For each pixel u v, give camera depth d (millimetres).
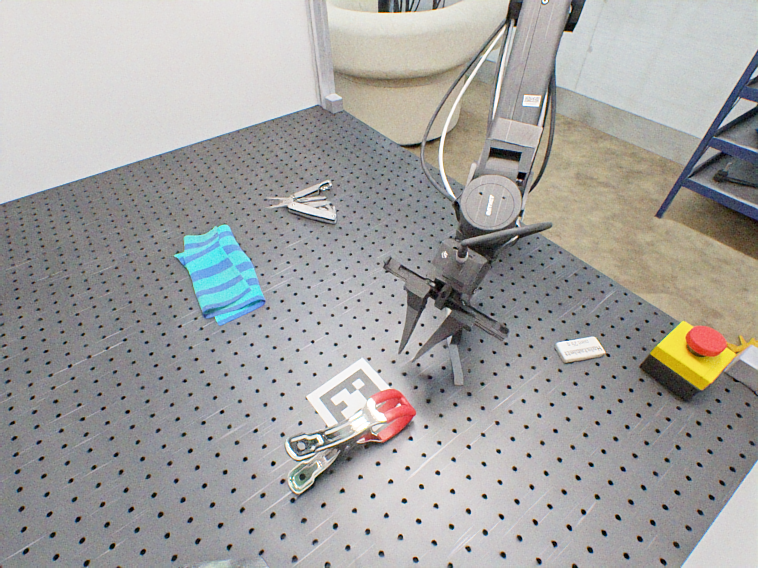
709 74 2008
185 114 969
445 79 2191
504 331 468
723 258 1766
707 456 476
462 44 1981
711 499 451
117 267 720
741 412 512
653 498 447
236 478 471
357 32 1874
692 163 1742
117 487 467
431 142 2518
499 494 453
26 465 486
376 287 672
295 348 593
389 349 588
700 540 418
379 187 871
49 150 853
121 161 948
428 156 2404
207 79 952
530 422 509
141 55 850
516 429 503
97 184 902
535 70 454
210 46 916
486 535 434
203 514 446
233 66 969
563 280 674
